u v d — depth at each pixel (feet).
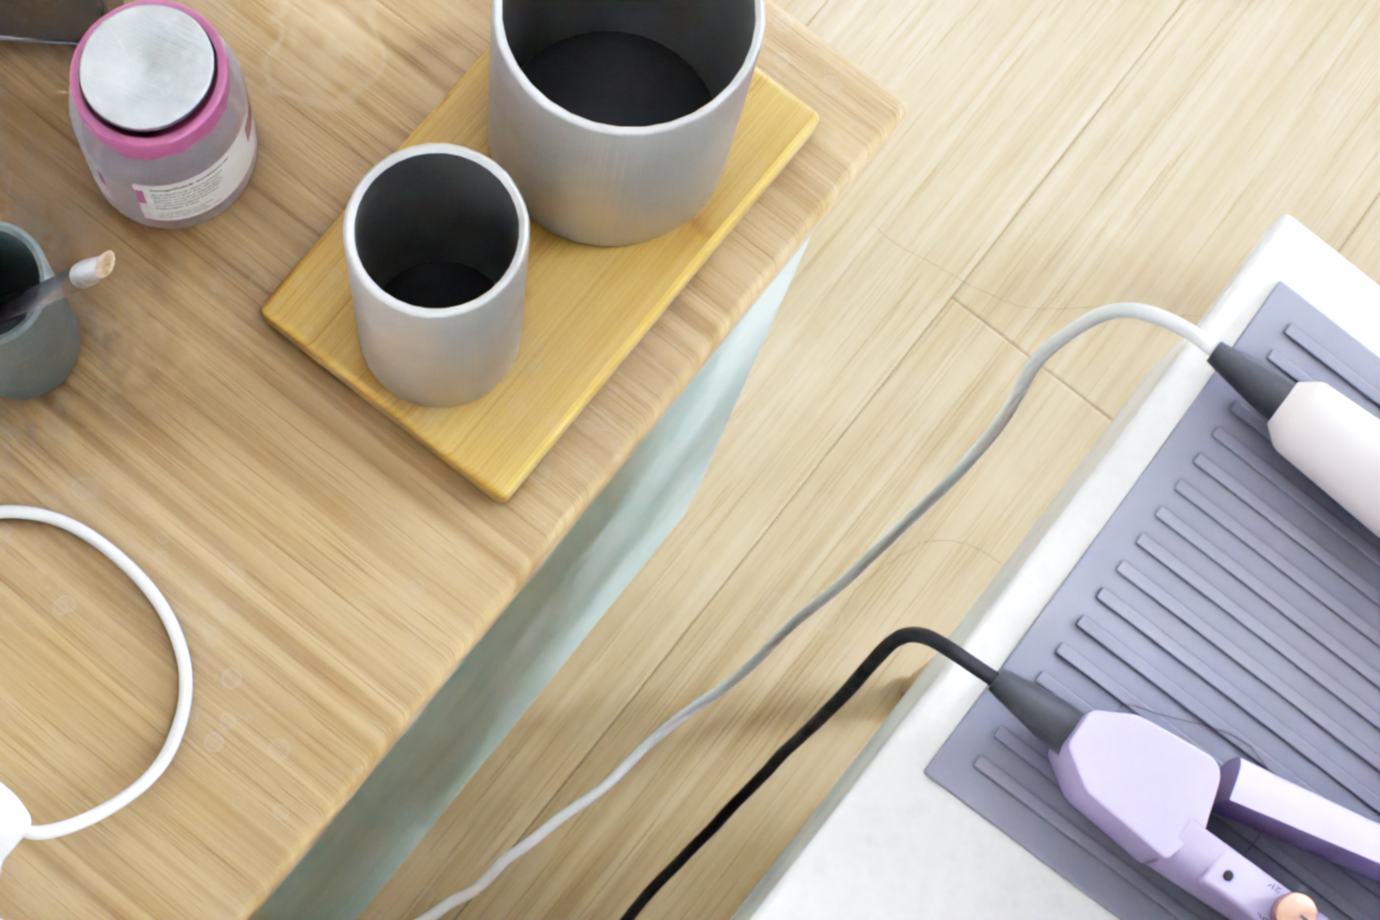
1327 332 2.837
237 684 2.655
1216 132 5.578
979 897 2.672
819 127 2.847
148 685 2.647
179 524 2.687
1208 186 5.547
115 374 2.717
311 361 2.739
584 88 2.783
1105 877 2.679
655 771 5.162
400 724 2.665
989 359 5.414
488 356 2.545
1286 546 2.777
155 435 2.706
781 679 5.225
